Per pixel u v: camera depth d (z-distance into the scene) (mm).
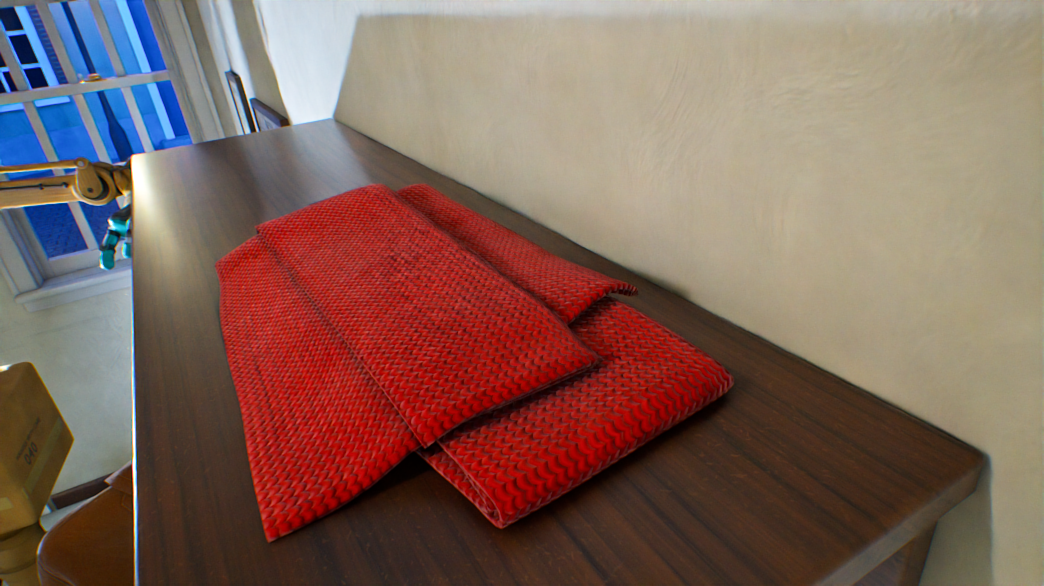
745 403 284
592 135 412
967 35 207
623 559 216
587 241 459
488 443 253
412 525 239
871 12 232
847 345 288
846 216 268
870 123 246
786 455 253
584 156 428
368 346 310
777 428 267
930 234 239
